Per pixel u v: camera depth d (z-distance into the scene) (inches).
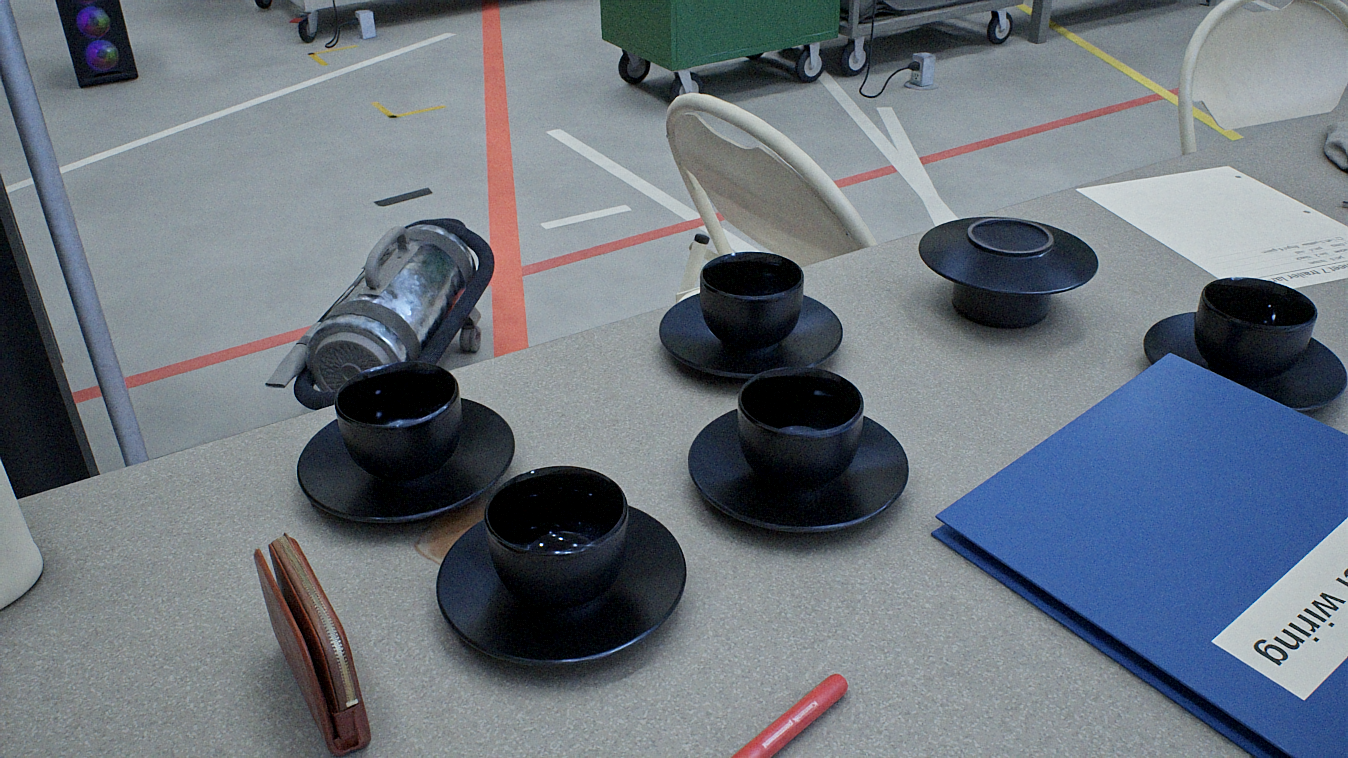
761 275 39.92
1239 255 45.38
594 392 37.59
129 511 32.61
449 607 27.91
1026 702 26.06
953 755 24.83
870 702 26.17
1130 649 27.25
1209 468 30.99
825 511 31.20
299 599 24.43
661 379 38.20
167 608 29.17
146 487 33.57
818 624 28.34
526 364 39.17
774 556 30.54
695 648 27.72
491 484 32.10
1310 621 26.50
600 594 27.88
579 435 35.50
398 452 31.39
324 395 80.65
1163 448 31.86
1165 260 45.14
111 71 164.52
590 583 27.19
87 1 158.50
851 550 30.69
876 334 40.51
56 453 70.37
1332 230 47.27
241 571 30.35
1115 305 42.04
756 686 26.65
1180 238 46.79
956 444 34.75
